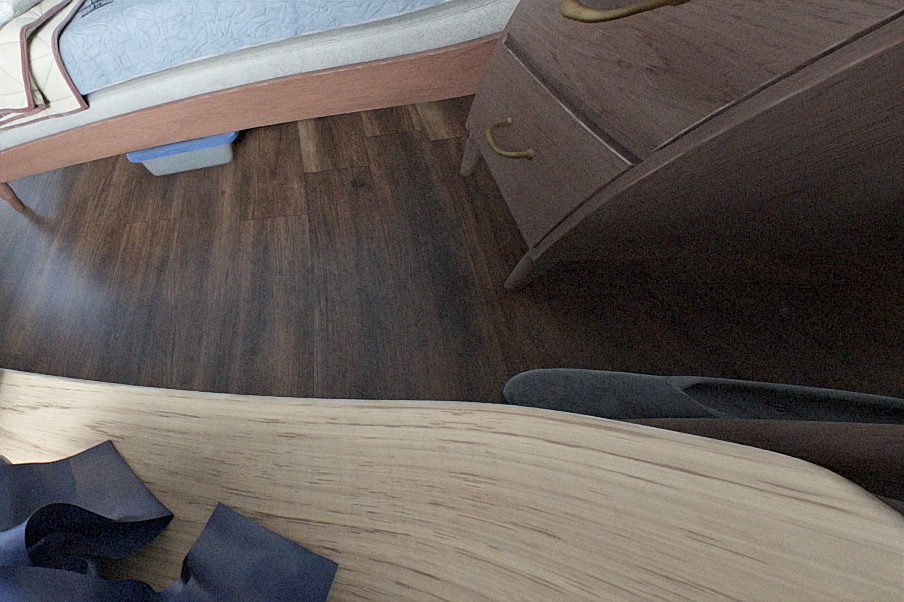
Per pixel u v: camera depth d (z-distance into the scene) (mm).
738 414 494
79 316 1221
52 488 174
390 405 153
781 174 395
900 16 316
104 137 1222
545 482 116
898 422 473
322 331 840
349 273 878
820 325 526
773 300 546
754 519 104
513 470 120
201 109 1040
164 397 212
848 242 454
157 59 955
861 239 449
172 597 107
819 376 505
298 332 868
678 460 111
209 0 791
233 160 1275
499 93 611
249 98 967
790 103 344
